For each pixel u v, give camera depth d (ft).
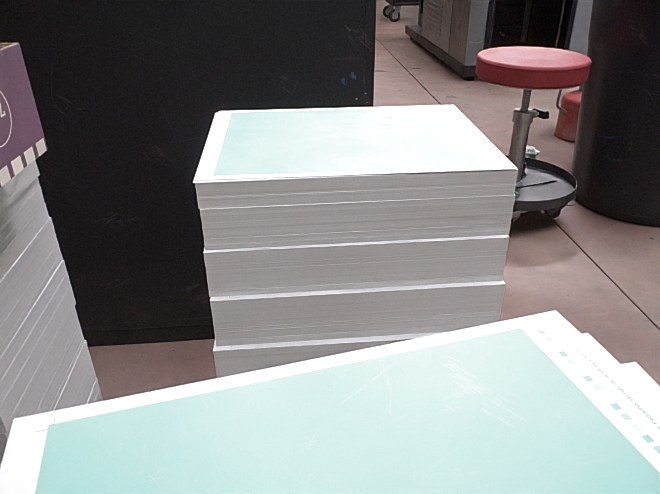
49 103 3.180
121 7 2.975
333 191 1.723
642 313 4.367
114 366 3.865
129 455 0.819
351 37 3.160
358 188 1.726
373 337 1.954
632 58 5.034
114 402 0.912
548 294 4.603
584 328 4.205
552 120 8.861
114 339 4.035
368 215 1.769
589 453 0.818
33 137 1.778
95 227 3.579
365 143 1.956
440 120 2.190
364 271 1.851
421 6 15.487
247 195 1.703
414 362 0.994
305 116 2.251
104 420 0.878
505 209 1.807
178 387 0.942
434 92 10.462
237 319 1.870
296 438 0.846
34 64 3.072
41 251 2.205
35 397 2.095
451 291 1.897
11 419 1.894
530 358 1.002
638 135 5.260
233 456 0.817
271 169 1.744
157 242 3.673
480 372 0.970
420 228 1.811
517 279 4.805
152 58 3.115
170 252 3.718
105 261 3.705
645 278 4.807
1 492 0.765
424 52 13.977
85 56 3.077
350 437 0.847
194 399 0.918
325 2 3.058
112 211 3.537
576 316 4.337
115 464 0.805
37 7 2.938
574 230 5.588
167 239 3.669
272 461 0.809
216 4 3.011
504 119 8.924
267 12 3.055
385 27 17.734
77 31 3.012
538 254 5.176
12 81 1.662
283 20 3.083
